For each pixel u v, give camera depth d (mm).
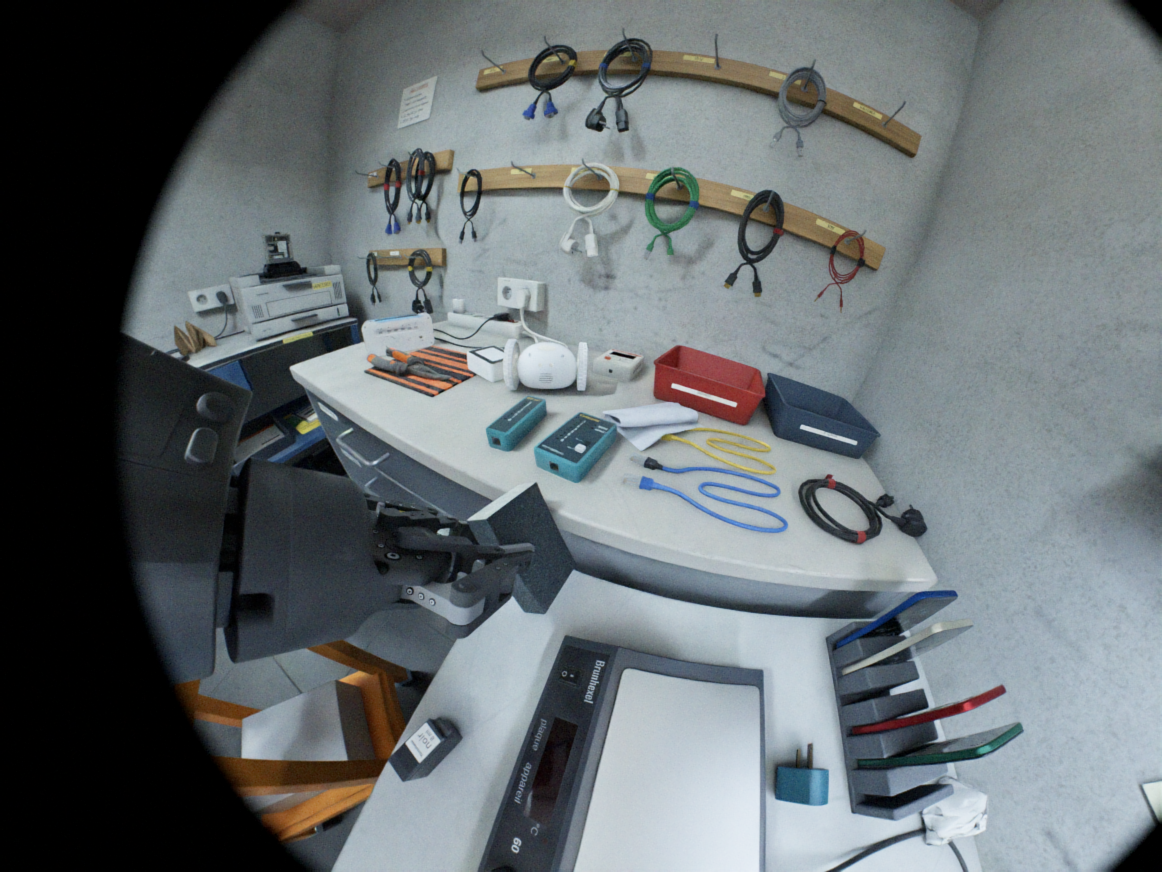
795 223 455
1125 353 85
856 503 369
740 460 393
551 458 250
